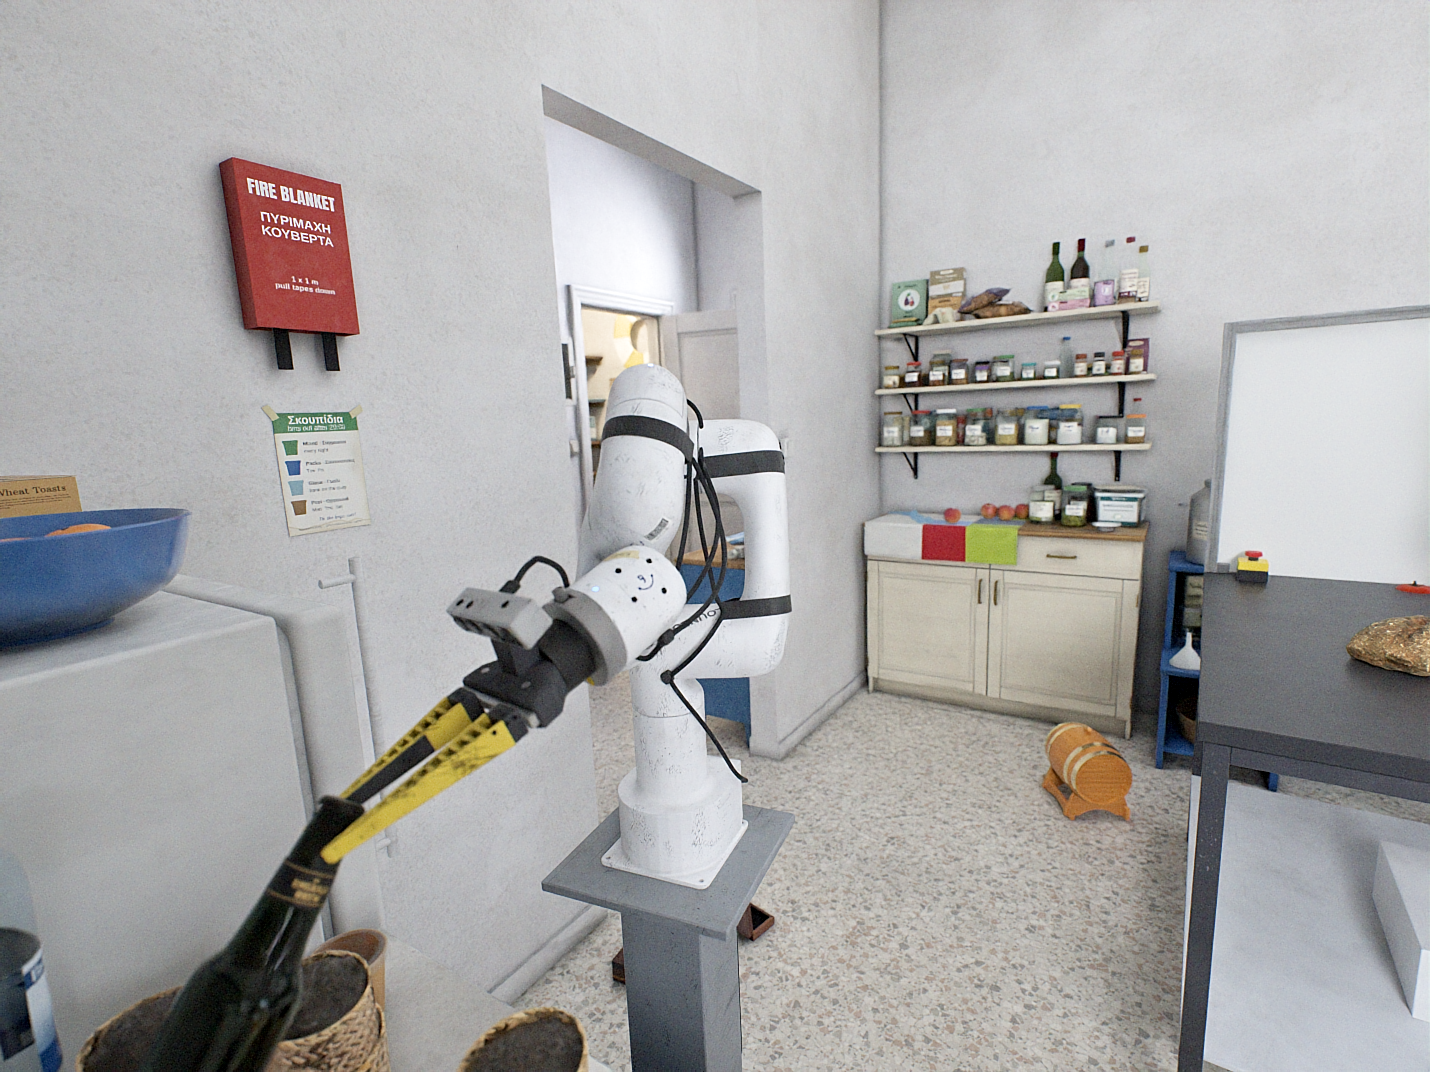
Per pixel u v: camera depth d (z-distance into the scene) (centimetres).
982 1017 162.7
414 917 149.0
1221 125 269.6
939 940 186.6
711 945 79.2
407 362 139.9
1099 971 174.4
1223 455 202.5
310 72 121.6
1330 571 195.9
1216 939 152.7
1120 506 292.6
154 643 56.5
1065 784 259.9
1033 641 303.9
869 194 330.6
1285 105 259.1
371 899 72.9
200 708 58.9
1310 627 156.8
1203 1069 148.1
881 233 344.7
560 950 185.4
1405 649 128.1
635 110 191.3
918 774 271.3
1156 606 308.2
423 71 139.0
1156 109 279.4
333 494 129.0
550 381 171.6
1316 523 195.9
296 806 65.9
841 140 301.4
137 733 55.4
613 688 371.3
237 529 116.4
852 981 174.4
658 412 65.0
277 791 64.4
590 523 62.8
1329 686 125.2
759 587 73.0
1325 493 193.7
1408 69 241.1
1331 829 189.3
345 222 123.6
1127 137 285.9
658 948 78.8
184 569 110.5
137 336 103.8
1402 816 232.4
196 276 109.5
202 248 109.9
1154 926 188.5
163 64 104.5
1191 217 279.1
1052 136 299.7
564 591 53.1
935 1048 155.3
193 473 110.7
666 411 65.6
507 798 168.3
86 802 53.0
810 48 272.9
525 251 162.8
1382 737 106.1
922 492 355.2
